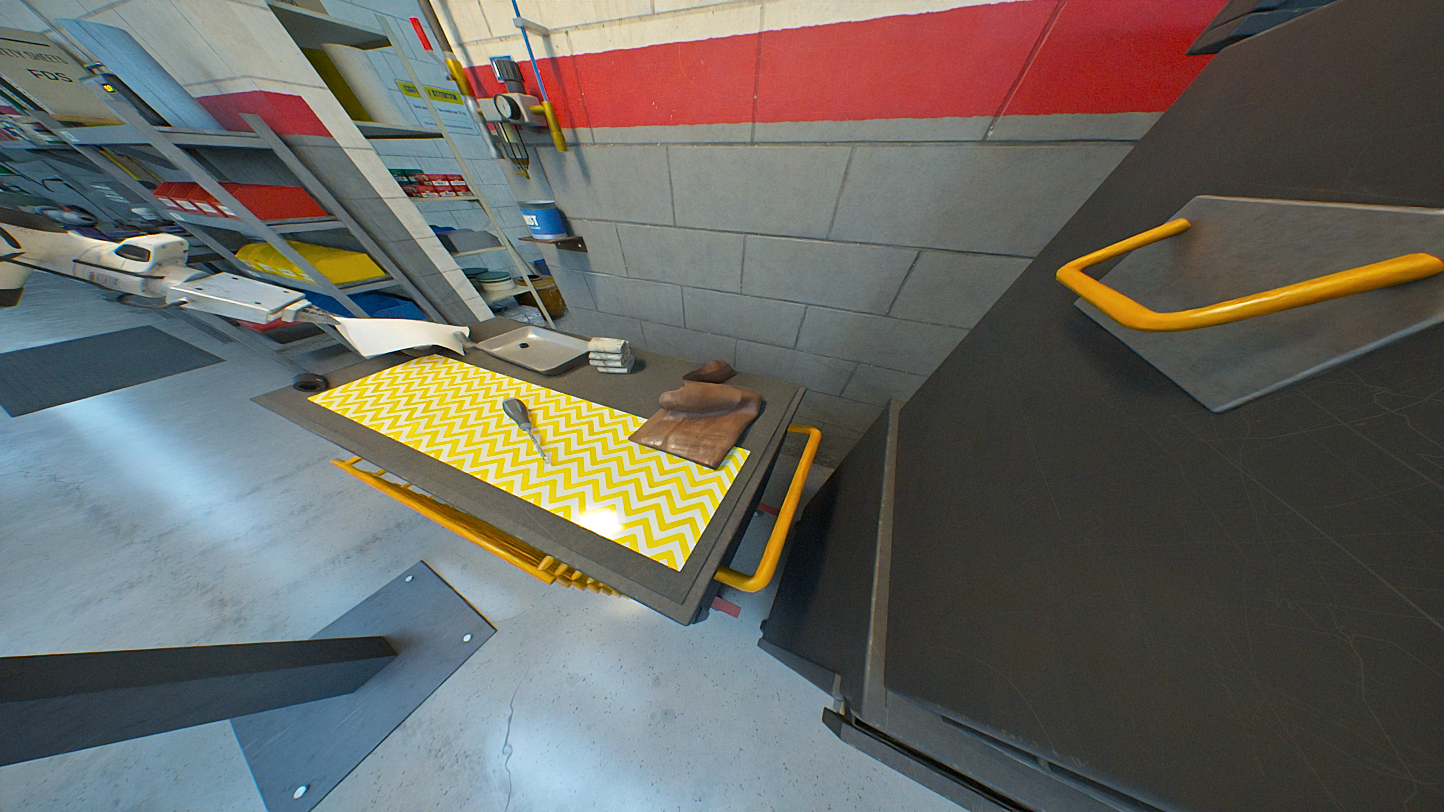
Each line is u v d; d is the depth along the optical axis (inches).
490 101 26.07
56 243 15.41
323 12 48.10
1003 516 7.61
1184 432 4.79
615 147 27.79
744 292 34.44
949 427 12.40
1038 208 20.55
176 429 60.92
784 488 52.67
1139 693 4.04
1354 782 2.60
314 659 26.86
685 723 29.95
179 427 61.39
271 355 71.67
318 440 59.36
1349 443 3.33
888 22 17.17
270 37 37.98
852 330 32.95
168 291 17.61
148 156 60.95
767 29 19.04
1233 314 4.00
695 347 44.94
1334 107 4.74
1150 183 7.68
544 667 33.08
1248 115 6.00
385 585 38.83
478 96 28.94
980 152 19.61
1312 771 2.78
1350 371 3.53
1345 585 3.01
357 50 49.02
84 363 78.91
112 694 17.60
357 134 46.61
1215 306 4.11
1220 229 5.47
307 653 27.00
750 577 15.32
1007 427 8.93
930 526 10.60
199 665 21.21
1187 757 3.46
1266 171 5.27
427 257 59.60
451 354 27.26
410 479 16.48
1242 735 3.19
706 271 34.22
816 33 18.43
